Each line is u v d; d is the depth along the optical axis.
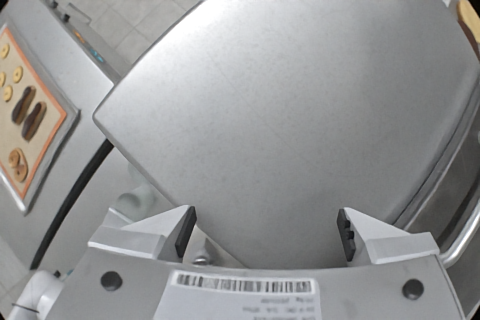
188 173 0.121
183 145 0.119
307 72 0.117
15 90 0.485
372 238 0.074
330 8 0.112
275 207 0.125
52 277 0.291
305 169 0.123
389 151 0.125
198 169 0.121
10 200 0.534
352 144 0.123
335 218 0.128
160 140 0.118
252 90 0.117
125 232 0.078
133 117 0.115
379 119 0.122
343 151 0.123
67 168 0.535
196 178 0.121
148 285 0.051
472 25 0.496
